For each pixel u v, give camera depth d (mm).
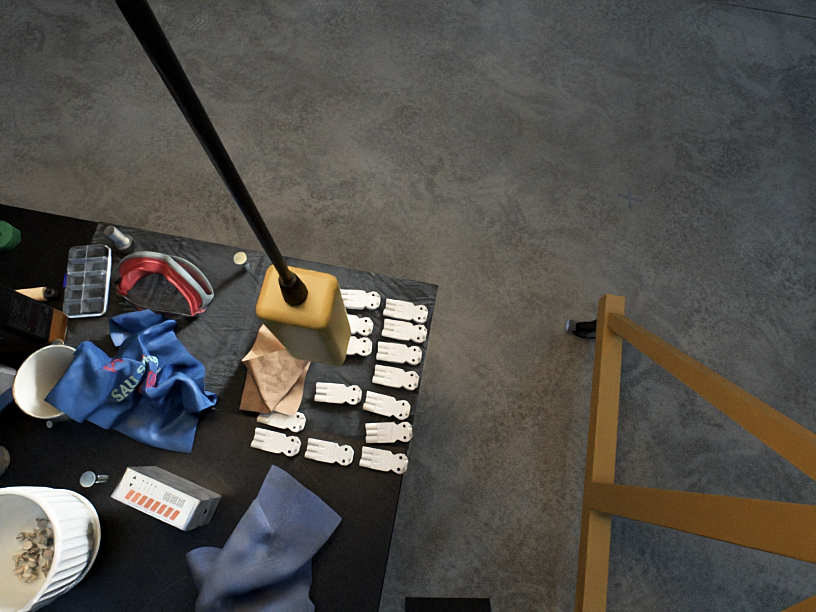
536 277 1777
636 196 1880
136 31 133
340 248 1796
